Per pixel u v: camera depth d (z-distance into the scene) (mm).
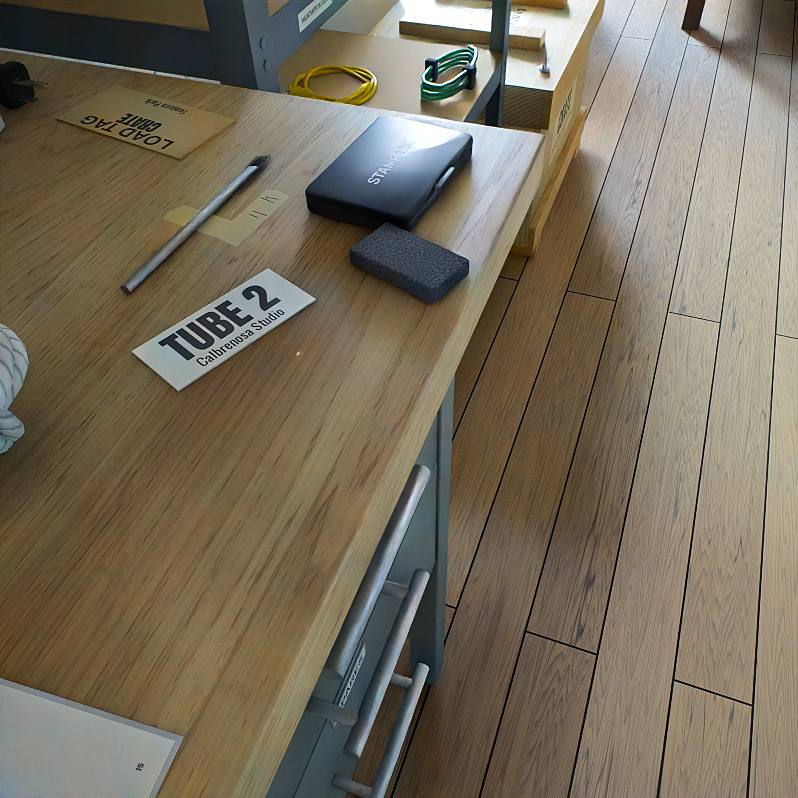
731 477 1388
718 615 1208
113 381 369
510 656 1173
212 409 355
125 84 585
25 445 343
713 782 1044
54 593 293
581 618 1211
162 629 281
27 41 675
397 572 661
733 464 1408
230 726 257
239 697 263
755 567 1264
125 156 512
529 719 1108
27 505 321
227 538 307
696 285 1756
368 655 632
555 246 1871
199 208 468
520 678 1149
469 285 411
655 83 2436
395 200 441
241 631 280
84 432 347
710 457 1420
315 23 691
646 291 1747
